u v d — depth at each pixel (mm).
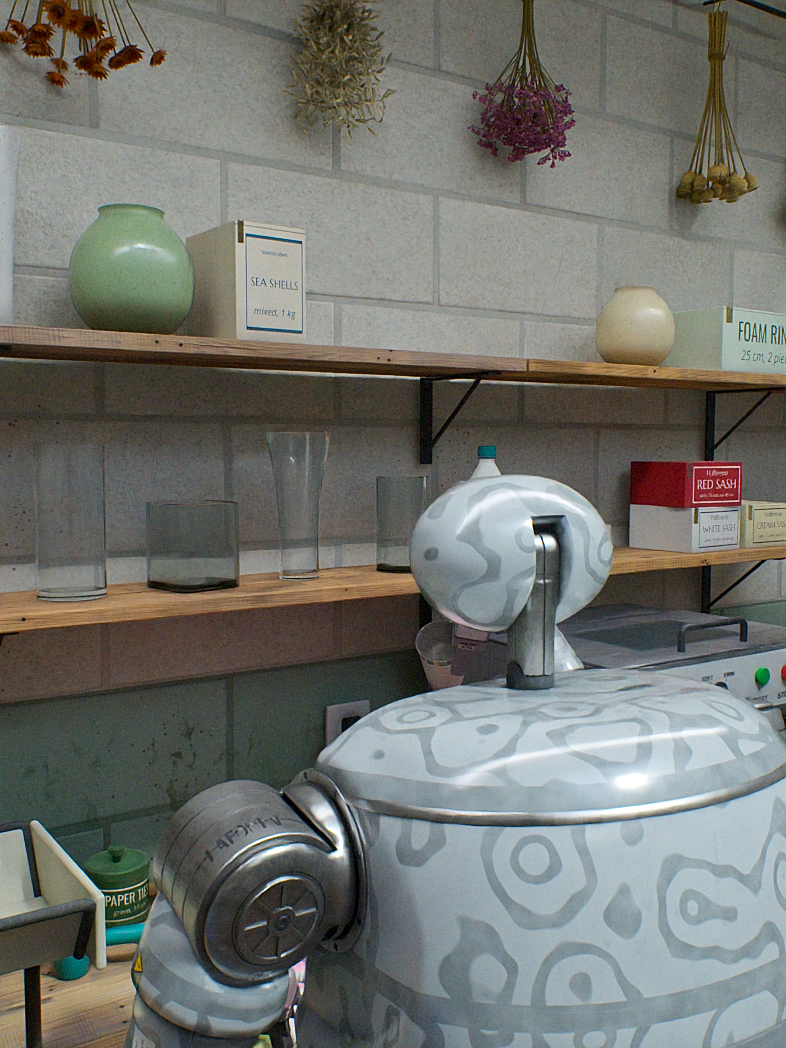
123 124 1475
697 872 623
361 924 669
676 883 616
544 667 787
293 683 1693
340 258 1687
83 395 1468
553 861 608
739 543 2025
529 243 1911
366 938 667
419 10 1742
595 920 601
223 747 1627
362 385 1728
